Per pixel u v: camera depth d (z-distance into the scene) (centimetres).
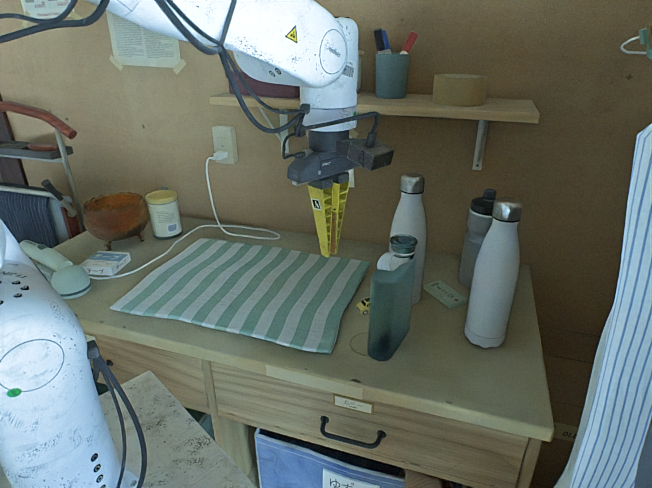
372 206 112.8
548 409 63.7
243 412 81.5
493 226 68.6
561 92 89.4
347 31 51.8
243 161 118.9
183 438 61.1
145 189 133.5
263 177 119.1
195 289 91.3
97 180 138.0
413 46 94.3
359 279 94.9
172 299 87.9
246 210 125.3
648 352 34.2
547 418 62.3
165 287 92.0
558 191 97.5
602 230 98.0
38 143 122.9
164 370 83.5
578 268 103.2
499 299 70.8
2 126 139.3
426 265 102.8
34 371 35.9
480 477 70.0
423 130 101.0
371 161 53.3
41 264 92.8
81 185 141.0
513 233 67.6
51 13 117.9
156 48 112.7
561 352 111.7
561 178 96.2
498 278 69.3
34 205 119.9
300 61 42.6
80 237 115.8
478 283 71.8
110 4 35.5
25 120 136.9
